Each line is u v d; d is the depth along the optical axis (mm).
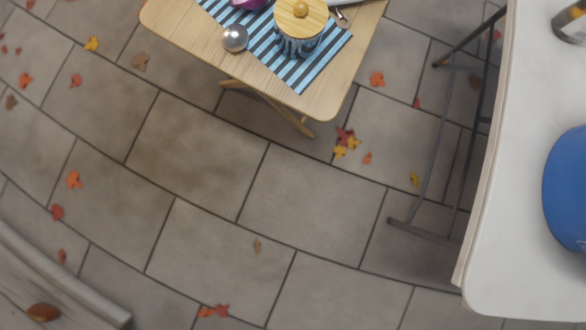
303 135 1119
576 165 358
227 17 524
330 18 549
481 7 1430
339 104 499
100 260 842
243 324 845
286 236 983
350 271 962
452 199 1095
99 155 979
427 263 997
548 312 339
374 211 1050
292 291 913
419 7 1378
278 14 435
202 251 922
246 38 484
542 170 424
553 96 473
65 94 1031
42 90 1018
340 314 899
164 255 895
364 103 1190
